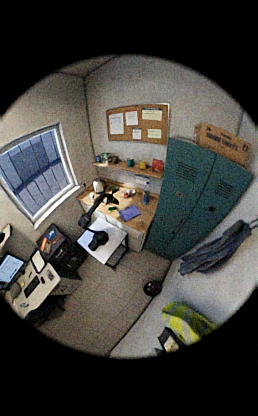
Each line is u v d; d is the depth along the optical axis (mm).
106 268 1475
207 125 245
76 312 754
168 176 586
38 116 385
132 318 755
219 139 253
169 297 621
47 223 1089
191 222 702
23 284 472
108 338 441
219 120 291
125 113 714
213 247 336
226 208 411
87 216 773
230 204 374
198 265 426
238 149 201
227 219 419
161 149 872
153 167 963
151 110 577
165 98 416
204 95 210
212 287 247
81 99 625
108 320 721
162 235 1067
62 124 695
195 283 432
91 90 538
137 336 342
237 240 199
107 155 1151
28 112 267
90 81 418
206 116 345
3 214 430
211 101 215
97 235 1023
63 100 467
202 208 559
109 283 1265
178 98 359
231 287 132
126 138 972
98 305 932
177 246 1046
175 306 329
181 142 384
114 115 779
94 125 1005
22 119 264
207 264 350
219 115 259
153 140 835
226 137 215
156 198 1363
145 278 1308
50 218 1126
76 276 1214
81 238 1105
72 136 927
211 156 320
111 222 1329
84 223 742
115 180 1610
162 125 657
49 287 595
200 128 296
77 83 391
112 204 1325
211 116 315
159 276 1299
